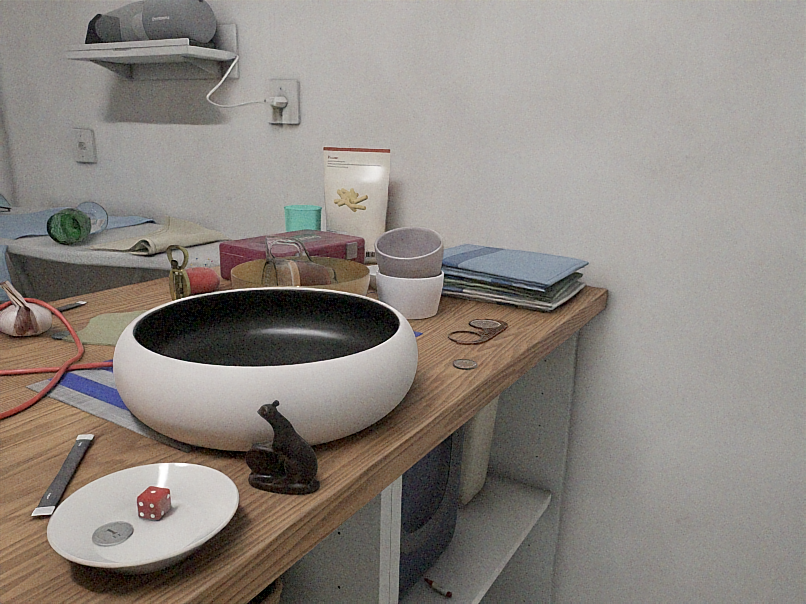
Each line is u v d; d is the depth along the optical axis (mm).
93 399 603
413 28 1177
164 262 1252
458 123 1169
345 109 1294
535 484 1216
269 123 1408
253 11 1366
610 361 1111
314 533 452
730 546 1070
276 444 453
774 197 931
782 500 1012
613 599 1206
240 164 1481
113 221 1628
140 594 360
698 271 1005
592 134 1047
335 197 1219
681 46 953
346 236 1159
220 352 699
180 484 440
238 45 1408
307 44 1310
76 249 1297
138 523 409
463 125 1164
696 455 1067
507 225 1159
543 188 1109
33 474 478
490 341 798
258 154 1445
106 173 1755
